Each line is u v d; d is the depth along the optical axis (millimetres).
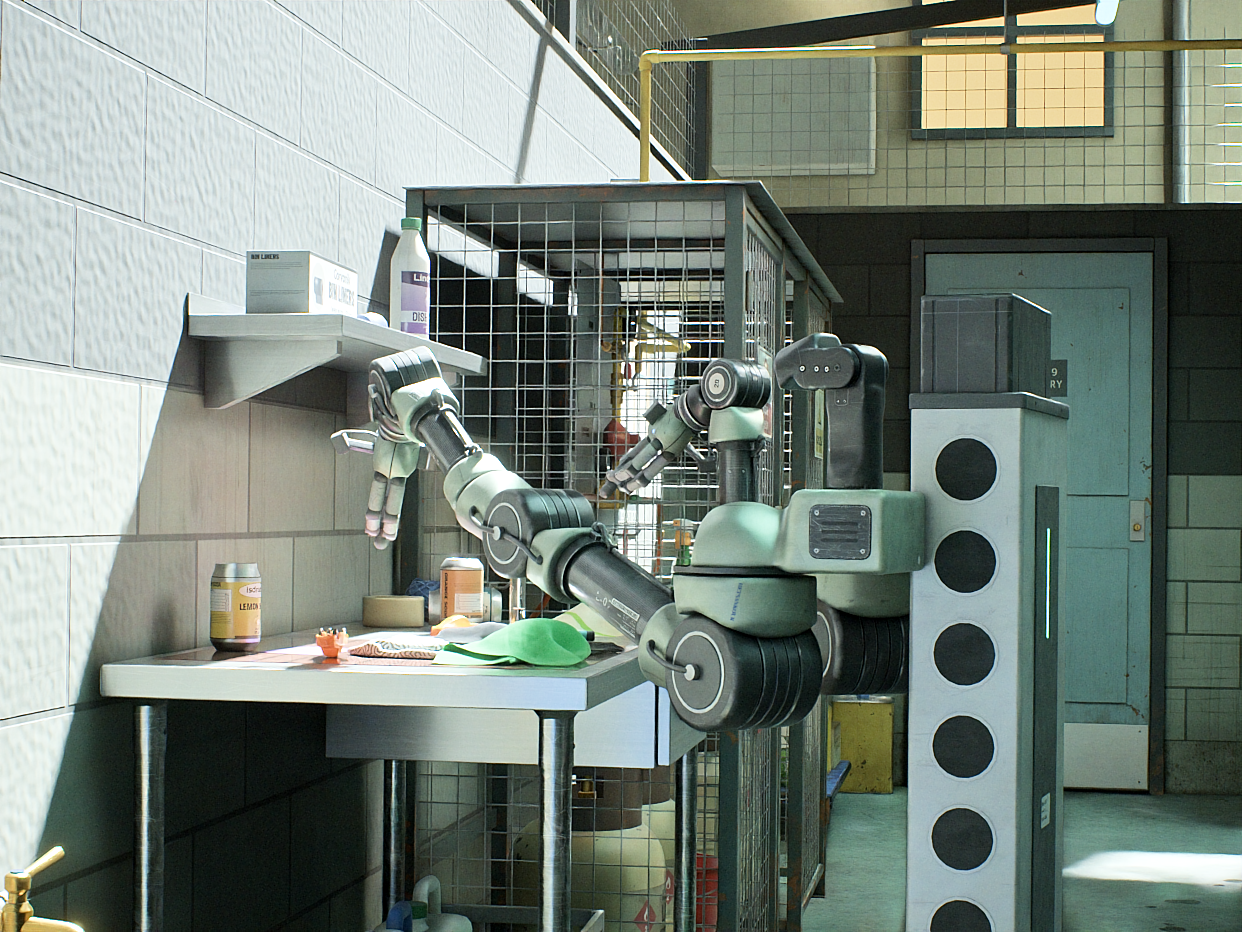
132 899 2514
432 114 3989
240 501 2985
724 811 3635
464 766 4276
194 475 2811
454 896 4202
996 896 2050
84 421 2466
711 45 7951
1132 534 7741
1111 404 7764
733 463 2848
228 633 2713
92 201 2481
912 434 2093
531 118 4844
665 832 4111
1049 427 2176
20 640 2305
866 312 7956
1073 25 9021
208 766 2869
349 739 3148
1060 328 7801
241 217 2978
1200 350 7740
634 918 3763
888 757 7661
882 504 1940
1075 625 7772
